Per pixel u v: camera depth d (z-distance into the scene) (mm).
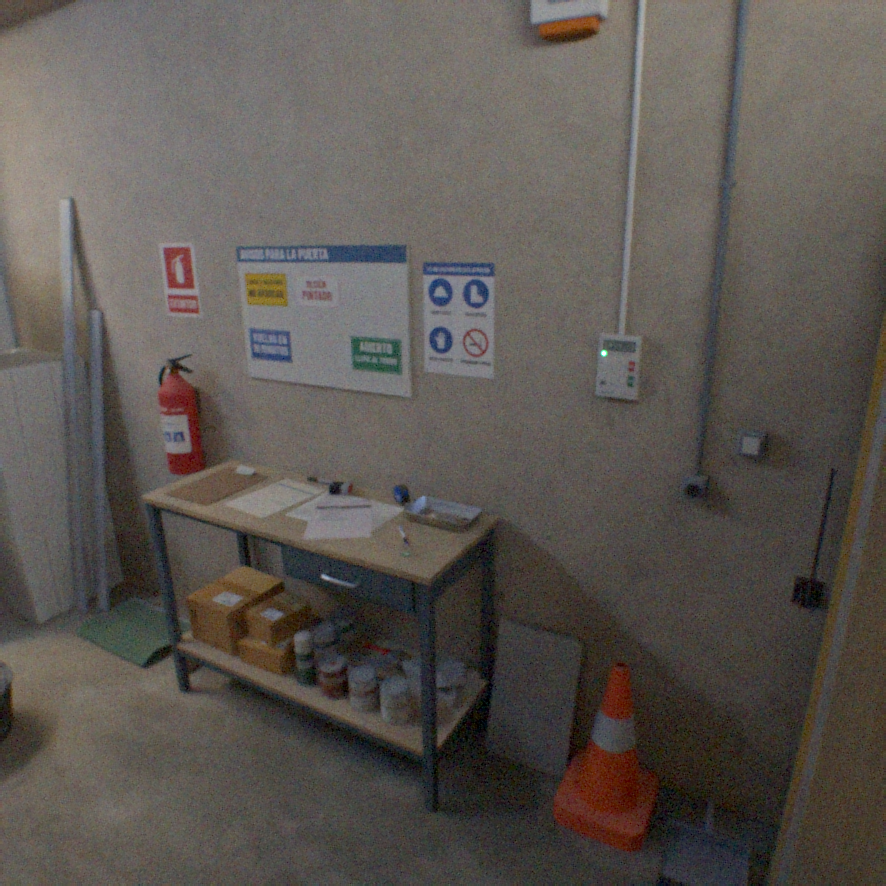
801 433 1610
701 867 1811
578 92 1643
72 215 2777
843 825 1557
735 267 1580
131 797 2066
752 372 1628
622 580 1974
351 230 2103
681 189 1590
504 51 1704
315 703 2176
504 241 1858
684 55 1501
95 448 2998
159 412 2873
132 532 3263
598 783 1925
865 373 1502
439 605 2369
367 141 1983
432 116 1857
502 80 1729
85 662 2751
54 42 2562
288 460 2546
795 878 1635
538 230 1799
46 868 1806
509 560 2160
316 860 1857
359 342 2199
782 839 1674
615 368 1775
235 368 2551
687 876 1785
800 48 1384
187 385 2614
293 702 2224
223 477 2471
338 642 2489
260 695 2560
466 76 1774
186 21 2197
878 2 1291
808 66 1387
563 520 2017
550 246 1796
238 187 2288
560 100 1671
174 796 2075
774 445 1650
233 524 2084
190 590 3146
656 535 1879
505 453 2053
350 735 2350
